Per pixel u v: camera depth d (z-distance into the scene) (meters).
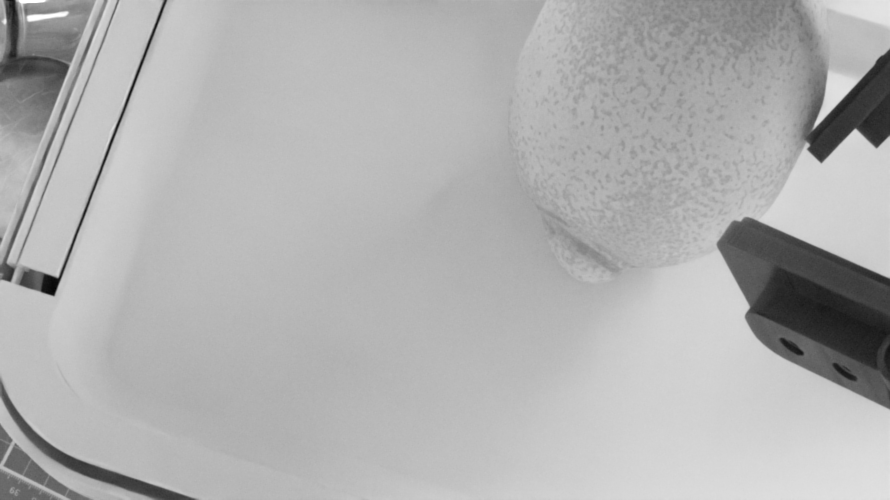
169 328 0.536
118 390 0.532
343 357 0.534
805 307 0.377
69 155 0.534
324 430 0.529
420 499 0.523
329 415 0.530
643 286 0.539
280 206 0.545
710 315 0.537
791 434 0.529
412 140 0.550
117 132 0.536
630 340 0.535
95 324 0.536
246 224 0.544
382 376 0.533
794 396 0.531
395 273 0.540
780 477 0.526
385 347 0.535
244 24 0.560
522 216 0.545
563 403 0.531
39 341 0.521
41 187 0.532
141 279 0.540
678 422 0.530
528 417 0.530
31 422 0.515
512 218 0.545
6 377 0.519
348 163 0.549
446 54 0.557
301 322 0.537
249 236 0.543
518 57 0.557
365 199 0.546
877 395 0.375
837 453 0.527
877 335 0.368
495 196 0.546
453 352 0.535
